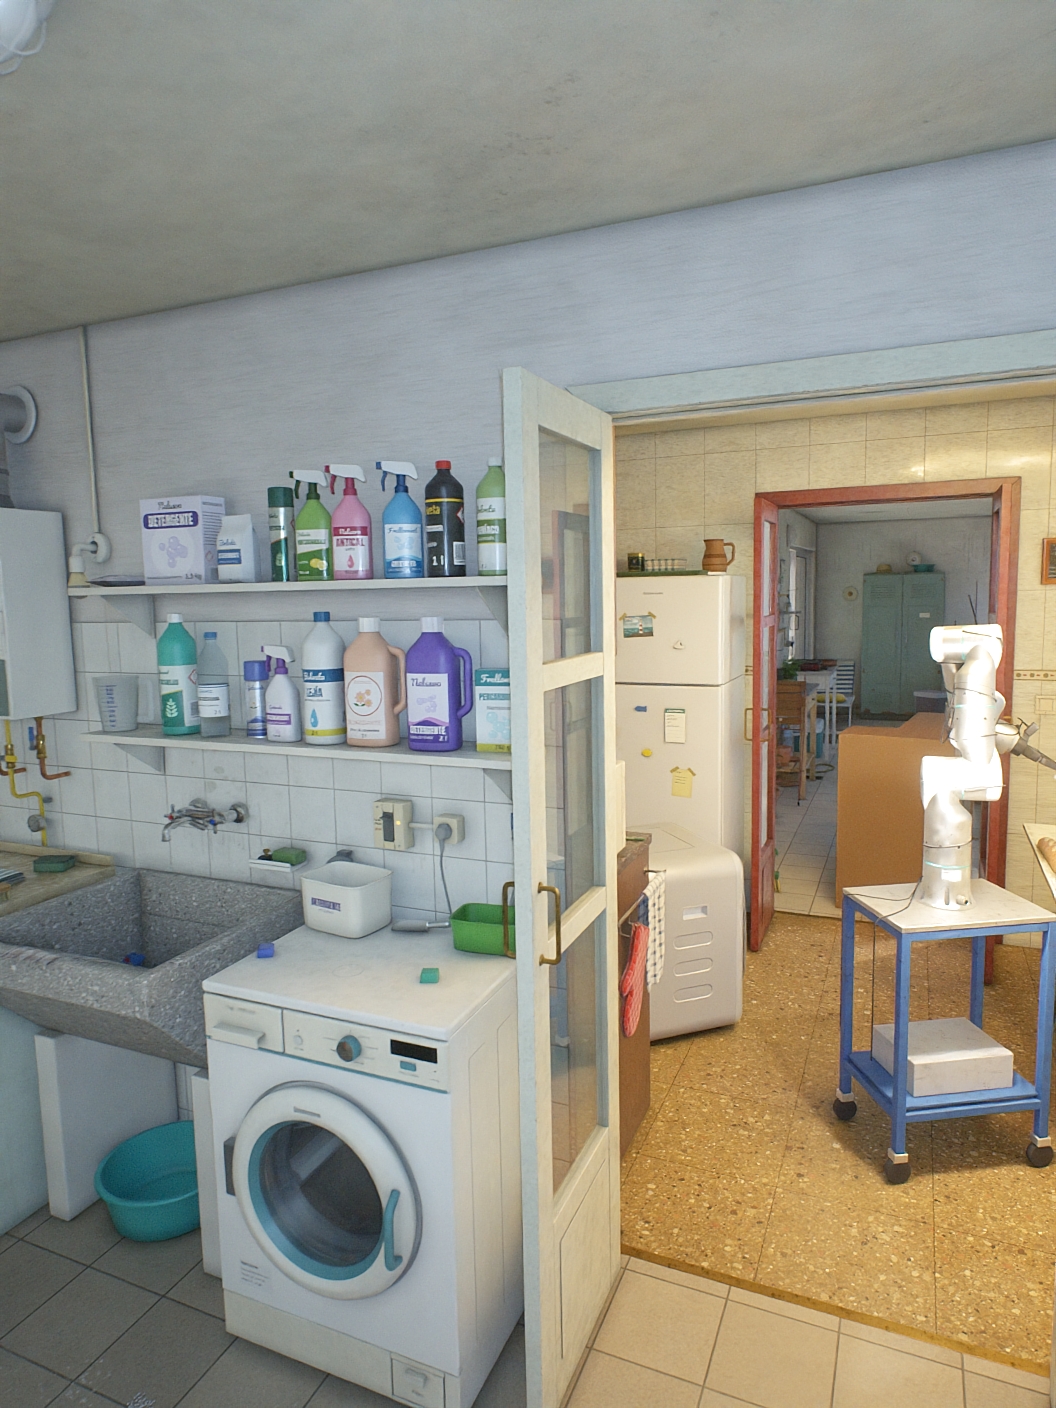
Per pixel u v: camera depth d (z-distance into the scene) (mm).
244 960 2003
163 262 2079
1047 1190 2436
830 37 1277
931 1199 2410
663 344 1900
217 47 1271
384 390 2183
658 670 3947
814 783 7500
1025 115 1502
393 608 2242
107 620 2644
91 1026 2154
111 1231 2353
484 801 2192
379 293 2159
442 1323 1748
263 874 2503
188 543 2306
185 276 2172
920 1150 2619
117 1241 2316
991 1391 1835
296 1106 1780
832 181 1733
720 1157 2606
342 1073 1779
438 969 1889
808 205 1757
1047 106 1475
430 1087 1689
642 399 1918
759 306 1814
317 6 1187
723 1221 2343
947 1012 3456
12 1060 2361
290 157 1594
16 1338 2017
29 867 2637
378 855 2338
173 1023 1965
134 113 1439
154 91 1378
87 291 2263
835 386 1762
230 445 2390
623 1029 2331
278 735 2237
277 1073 1849
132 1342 2000
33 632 2577
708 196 1788
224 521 2297
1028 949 4031
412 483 2181
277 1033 1829
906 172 1682
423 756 2013
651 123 1503
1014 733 2866
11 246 1966
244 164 1616
